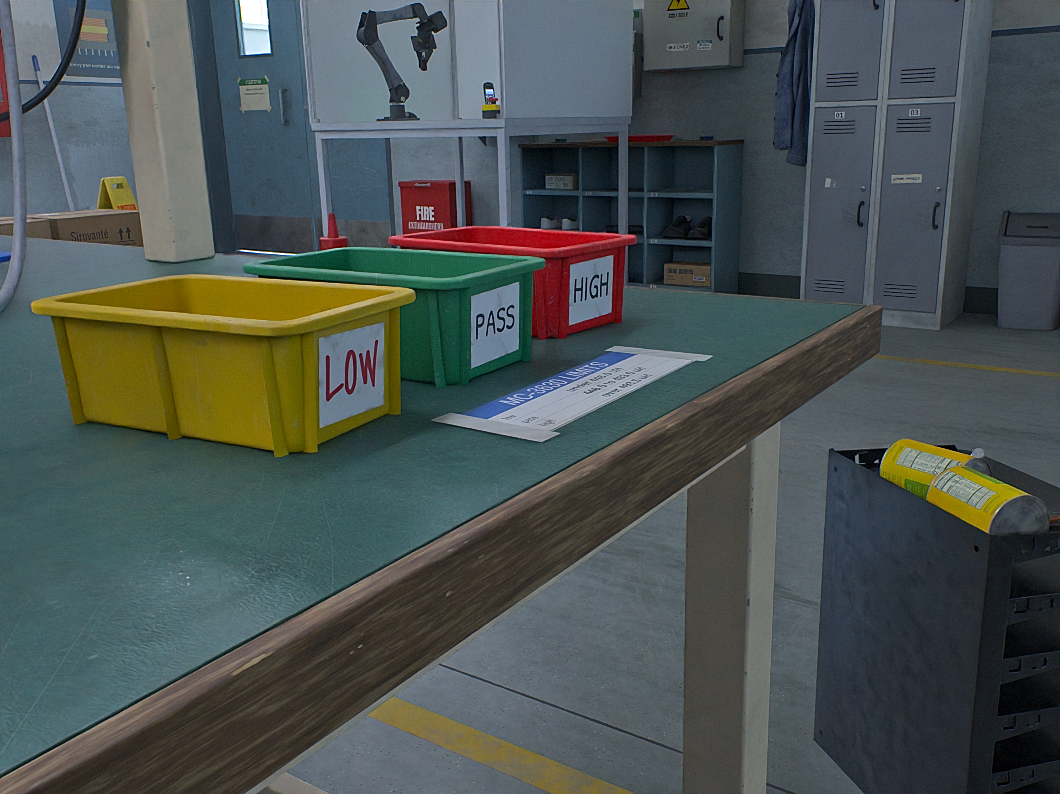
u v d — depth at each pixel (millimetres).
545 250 574
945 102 3980
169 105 952
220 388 401
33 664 244
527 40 3978
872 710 1292
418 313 489
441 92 5227
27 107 877
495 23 5089
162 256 988
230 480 367
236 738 241
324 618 263
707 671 727
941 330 4156
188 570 293
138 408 428
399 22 4893
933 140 4004
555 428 420
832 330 602
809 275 4413
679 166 5119
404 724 1503
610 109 4608
